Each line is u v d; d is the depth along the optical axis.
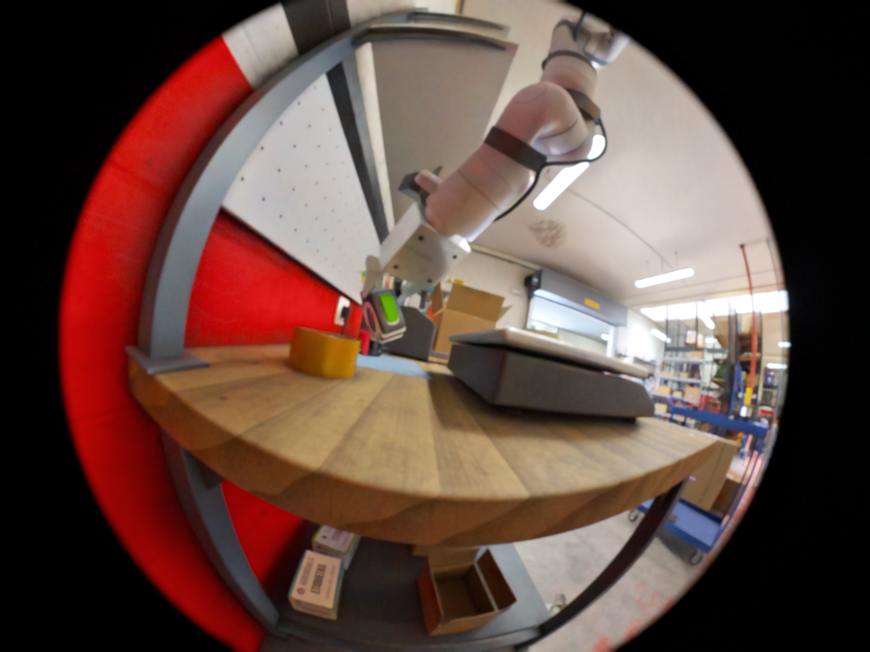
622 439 0.171
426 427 0.162
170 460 0.096
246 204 0.171
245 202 0.168
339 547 0.393
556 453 0.138
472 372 0.320
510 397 0.219
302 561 0.298
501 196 0.182
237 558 0.124
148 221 0.062
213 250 0.163
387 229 1.039
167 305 0.094
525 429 0.193
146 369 0.065
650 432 0.195
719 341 1.591
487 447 0.141
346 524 0.077
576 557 0.543
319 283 0.488
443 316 1.135
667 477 0.091
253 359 0.209
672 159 0.642
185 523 0.092
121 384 0.057
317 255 0.400
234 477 0.074
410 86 0.248
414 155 0.482
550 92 0.083
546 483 0.094
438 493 0.082
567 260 3.876
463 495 0.082
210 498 0.121
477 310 1.134
